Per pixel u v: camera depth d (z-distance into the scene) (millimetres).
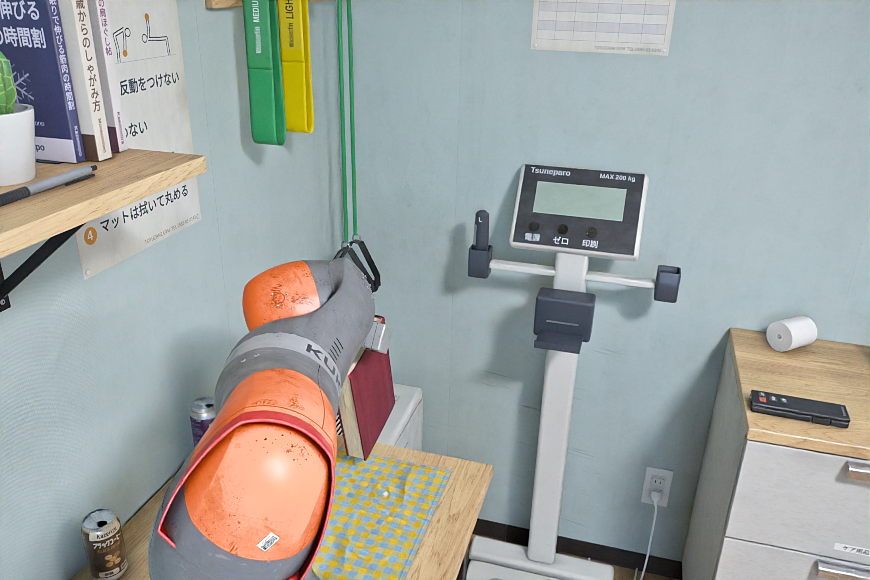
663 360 1828
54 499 1040
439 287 1928
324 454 605
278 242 1598
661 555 2056
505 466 2091
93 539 1042
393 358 2057
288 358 757
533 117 1688
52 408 1013
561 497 1930
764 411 1390
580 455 2005
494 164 1757
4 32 763
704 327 1765
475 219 1690
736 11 1489
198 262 1310
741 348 1641
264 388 641
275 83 1332
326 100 1739
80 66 772
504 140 1728
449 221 1848
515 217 1671
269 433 584
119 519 1189
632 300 1790
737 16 1492
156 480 1274
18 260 922
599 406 1929
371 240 1932
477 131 1738
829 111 1511
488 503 2160
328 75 1732
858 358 1608
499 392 2001
